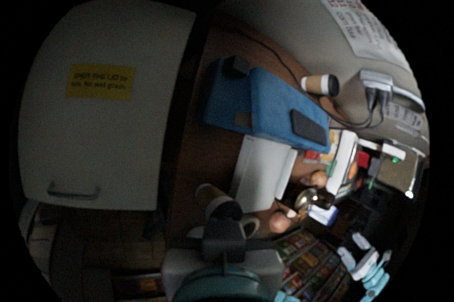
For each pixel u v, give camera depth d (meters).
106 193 0.256
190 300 0.066
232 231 0.111
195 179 0.323
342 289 1.352
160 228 1.046
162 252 1.456
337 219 3.722
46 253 0.369
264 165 0.354
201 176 0.328
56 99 0.155
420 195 1.179
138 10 0.171
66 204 0.211
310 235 2.729
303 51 0.300
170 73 0.250
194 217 0.354
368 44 0.136
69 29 0.107
